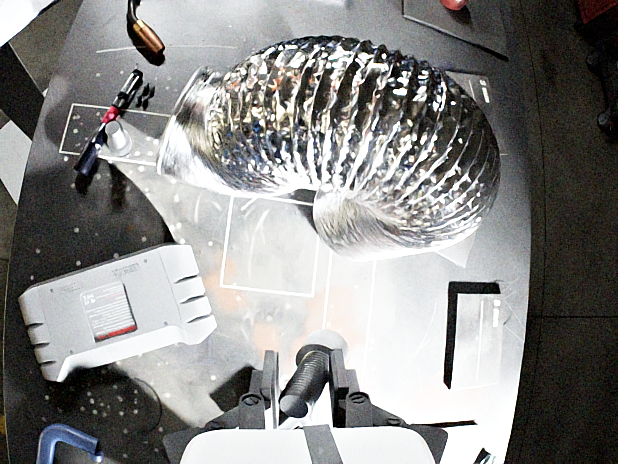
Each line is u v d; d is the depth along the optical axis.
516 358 0.625
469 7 0.687
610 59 2.001
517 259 0.646
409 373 0.565
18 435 0.401
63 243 0.457
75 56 0.483
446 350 0.586
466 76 0.660
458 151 0.273
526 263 0.651
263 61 0.294
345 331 0.546
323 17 0.597
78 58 0.485
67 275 0.422
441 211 0.308
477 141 0.282
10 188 1.157
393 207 0.308
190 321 0.455
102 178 0.481
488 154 0.299
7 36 0.440
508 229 0.647
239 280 0.516
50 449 0.401
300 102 0.273
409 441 0.147
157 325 0.443
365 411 0.177
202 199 0.515
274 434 0.154
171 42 0.525
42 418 0.417
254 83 0.292
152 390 0.466
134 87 0.504
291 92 0.277
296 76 0.276
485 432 0.593
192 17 0.538
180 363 0.482
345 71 0.262
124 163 0.491
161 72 0.517
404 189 0.288
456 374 0.578
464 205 0.302
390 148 0.270
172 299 0.452
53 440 0.404
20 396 0.412
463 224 0.330
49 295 0.410
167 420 0.467
